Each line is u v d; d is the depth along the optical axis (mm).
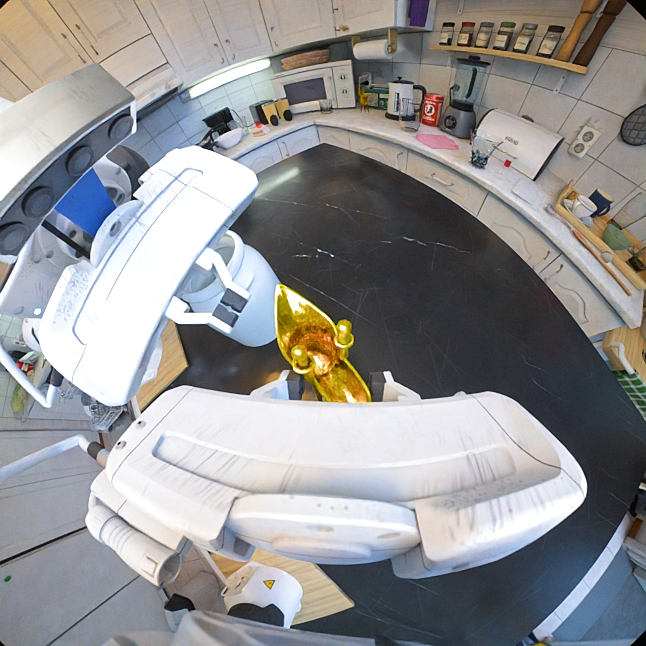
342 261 512
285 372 141
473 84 318
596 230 282
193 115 762
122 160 114
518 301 381
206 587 612
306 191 653
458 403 80
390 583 211
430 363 388
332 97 772
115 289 83
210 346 499
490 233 465
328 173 680
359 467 58
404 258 484
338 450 65
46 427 763
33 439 623
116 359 83
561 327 321
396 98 580
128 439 55
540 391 294
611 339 266
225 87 709
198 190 107
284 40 450
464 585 166
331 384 146
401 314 437
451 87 454
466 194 572
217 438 68
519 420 55
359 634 154
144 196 87
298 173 718
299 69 618
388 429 72
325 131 896
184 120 755
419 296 443
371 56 467
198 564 784
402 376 392
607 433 183
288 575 242
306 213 604
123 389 84
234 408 87
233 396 97
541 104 268
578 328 301
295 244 562
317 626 176
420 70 506
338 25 367
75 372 64
